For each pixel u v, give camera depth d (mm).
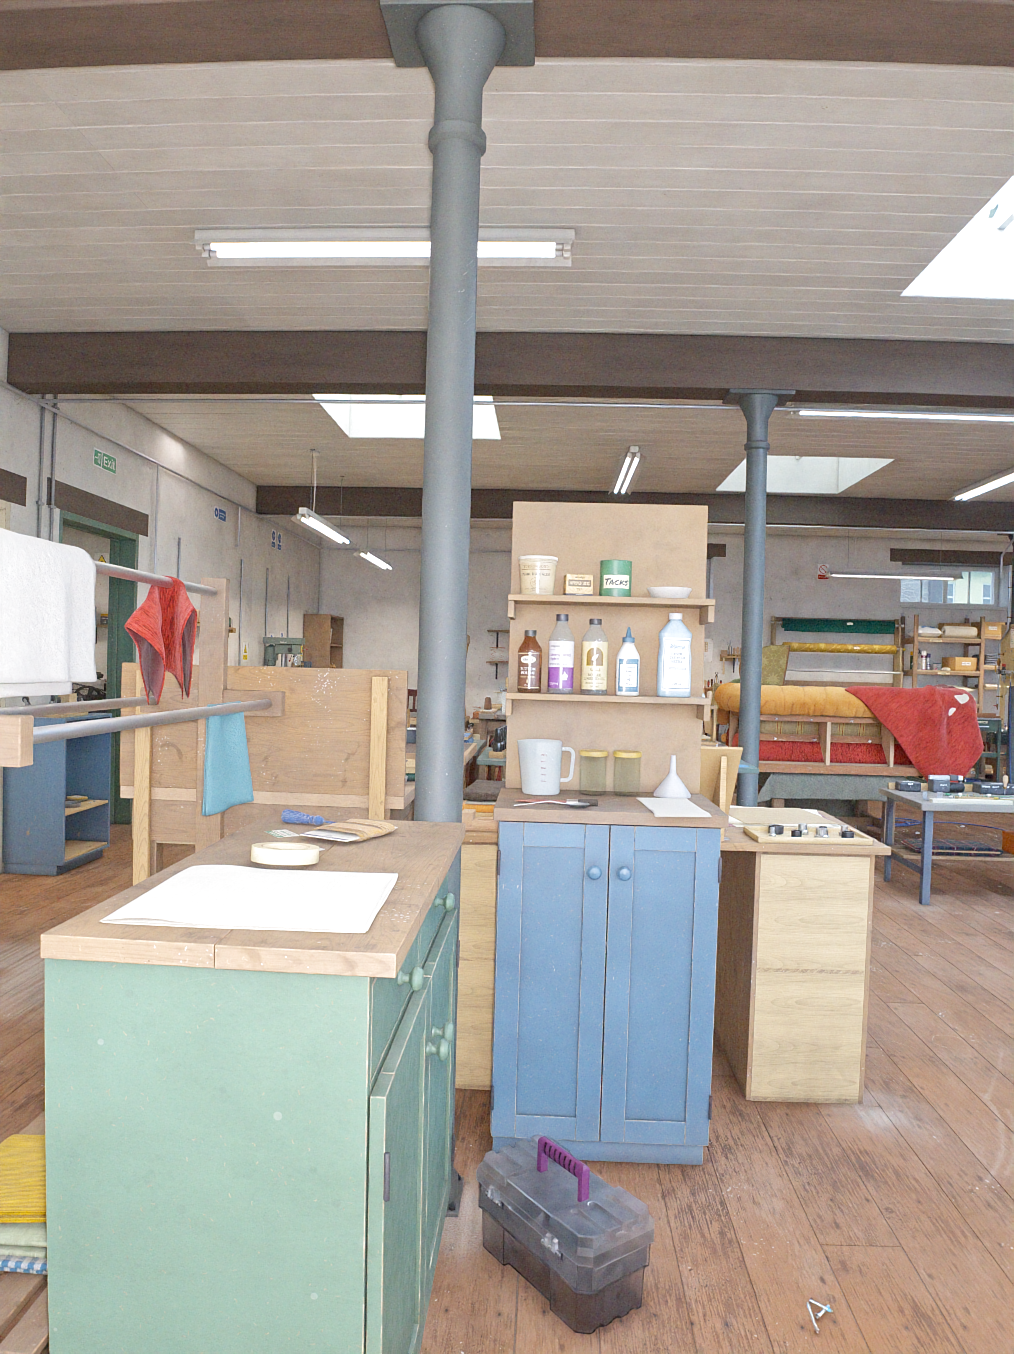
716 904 2148
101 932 1096
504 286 4136
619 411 6136
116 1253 1089
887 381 4623
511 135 2923
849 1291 1752
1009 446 6665
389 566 10977
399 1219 1259
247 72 2617
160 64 2580
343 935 1122
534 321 4558
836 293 4081
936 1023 3163
